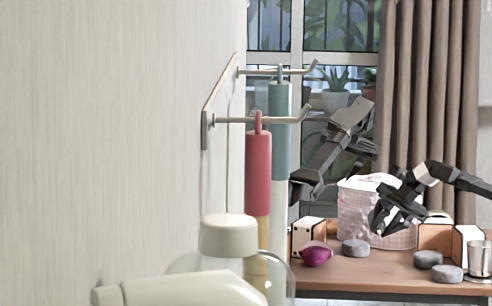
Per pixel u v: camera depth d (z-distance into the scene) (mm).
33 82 660
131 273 984
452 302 3557
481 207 5830
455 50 5505
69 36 741
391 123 5739
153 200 1086
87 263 814
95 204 834
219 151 1639
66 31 733
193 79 1341
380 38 5583
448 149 5599
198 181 1415
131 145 967
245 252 829
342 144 3524
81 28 774
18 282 642
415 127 5588
